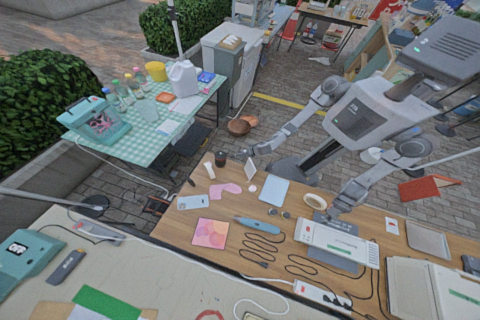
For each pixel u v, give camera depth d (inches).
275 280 26.81
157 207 44.07
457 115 104.23
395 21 76.01
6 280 23.43
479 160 84.26
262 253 29.15
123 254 27.21
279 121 86.37
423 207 66.64
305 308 25.60
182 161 67.95
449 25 16.73
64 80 43.71
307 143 79.67
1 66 39.37
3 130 36.56
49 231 28.00
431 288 22.31
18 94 37.12
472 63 16.10
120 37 118.54
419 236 33.30
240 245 29.51
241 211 32.81
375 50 97.43
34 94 38.76
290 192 36.03
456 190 72.77
